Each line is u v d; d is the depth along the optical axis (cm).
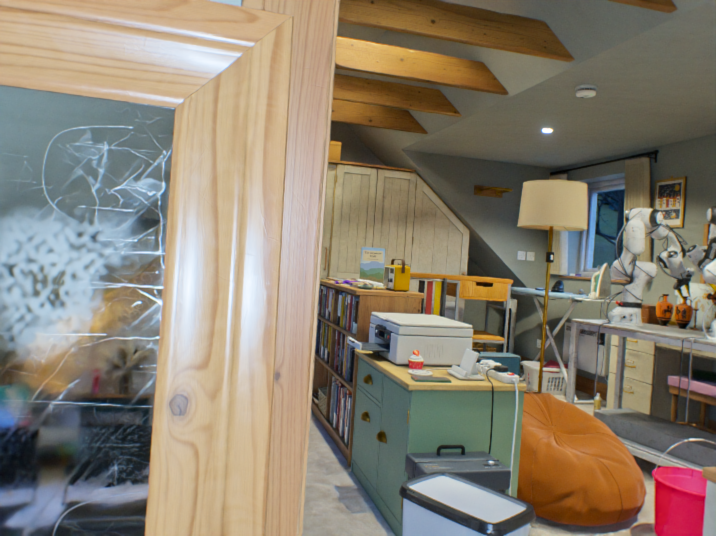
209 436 50.1
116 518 48.5
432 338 259.2
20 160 48.4
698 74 300.4
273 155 52.9
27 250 48.1
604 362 501.1
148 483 49.4
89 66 49.9
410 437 222.3
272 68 53.4
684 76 304.8
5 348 47.1
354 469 291.4
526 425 273.5
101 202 49.9
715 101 343.0
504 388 230.7
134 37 50.4
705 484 252.7
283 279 58.1
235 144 52.3
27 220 48.2
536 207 325.2
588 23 272.3
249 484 50.3
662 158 463.6
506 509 163.8
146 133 51.4
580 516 242.5
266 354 51.5
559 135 455.7
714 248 328.0
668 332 321.2
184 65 51.9
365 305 302.2
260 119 52.8
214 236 51.6
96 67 50.0
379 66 338.0
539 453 256.3
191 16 51.7
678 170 447.1
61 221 48.9
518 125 433.2
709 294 355.2
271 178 52.7
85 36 49.5
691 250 346.7
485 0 311.4
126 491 48.9
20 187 48.2
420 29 274.3
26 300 47.8
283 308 58.2
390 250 564.5
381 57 338.2
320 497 261.5
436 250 577.2
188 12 51.6
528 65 326.9
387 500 240.5
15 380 47.1
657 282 460.1
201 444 50.0
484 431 230.5
